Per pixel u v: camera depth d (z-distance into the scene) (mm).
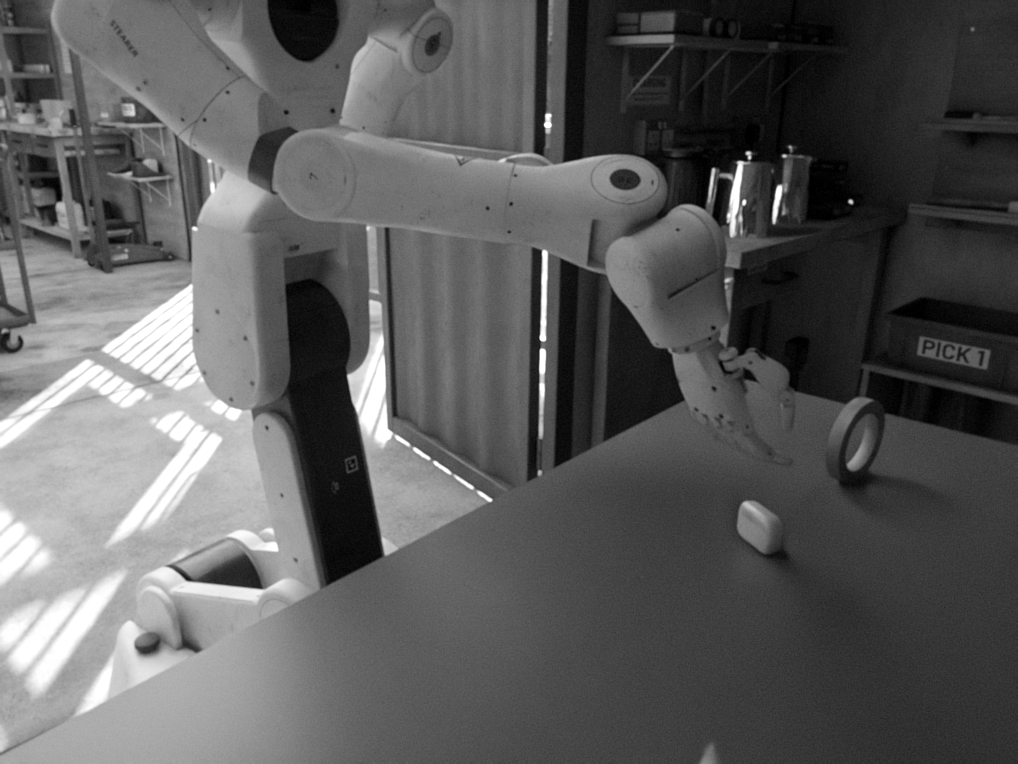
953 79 2389
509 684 715
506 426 2557
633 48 2145
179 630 1383
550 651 757
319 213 839
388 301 2967
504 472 2618
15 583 2236
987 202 2324
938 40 2408
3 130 6588
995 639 778
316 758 636
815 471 1110
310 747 646
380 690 707
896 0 2458
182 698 696
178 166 5870
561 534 951
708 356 821
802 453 1163
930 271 2575
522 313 2319
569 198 803
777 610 818
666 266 775
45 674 1899
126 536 2469
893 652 759
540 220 820
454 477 2851
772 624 797
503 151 2259
